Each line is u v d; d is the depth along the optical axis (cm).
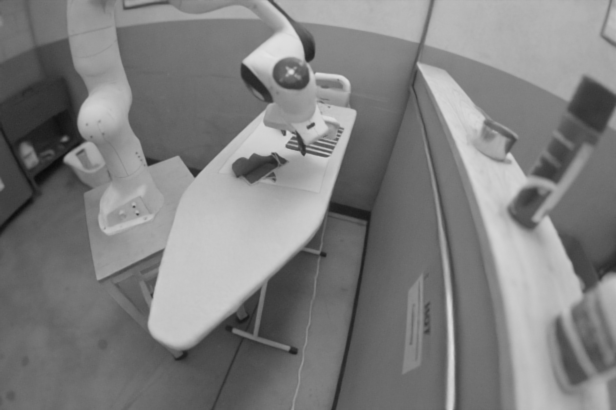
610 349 10.6
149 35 131.3
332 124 63.0
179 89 154.6
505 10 79.0
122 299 63.7
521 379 15.7
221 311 43.3
